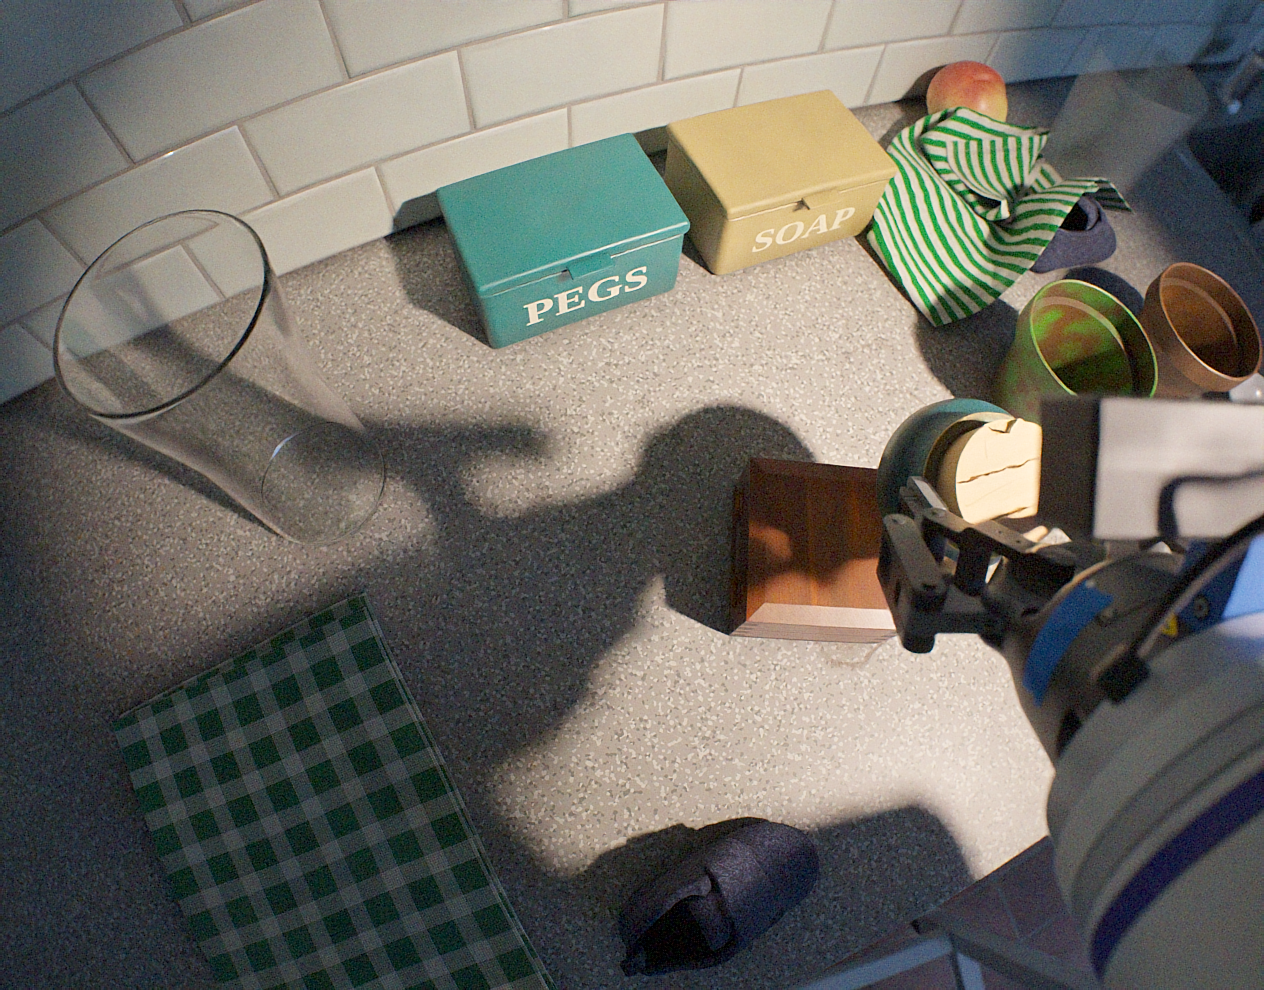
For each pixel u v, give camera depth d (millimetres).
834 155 481
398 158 474
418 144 468
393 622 437
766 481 409
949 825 394
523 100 469
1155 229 579
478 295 438
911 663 431
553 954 367
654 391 497
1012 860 1176
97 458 474
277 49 352
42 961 342
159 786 385
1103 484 120
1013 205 570
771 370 505
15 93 288
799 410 494
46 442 478
